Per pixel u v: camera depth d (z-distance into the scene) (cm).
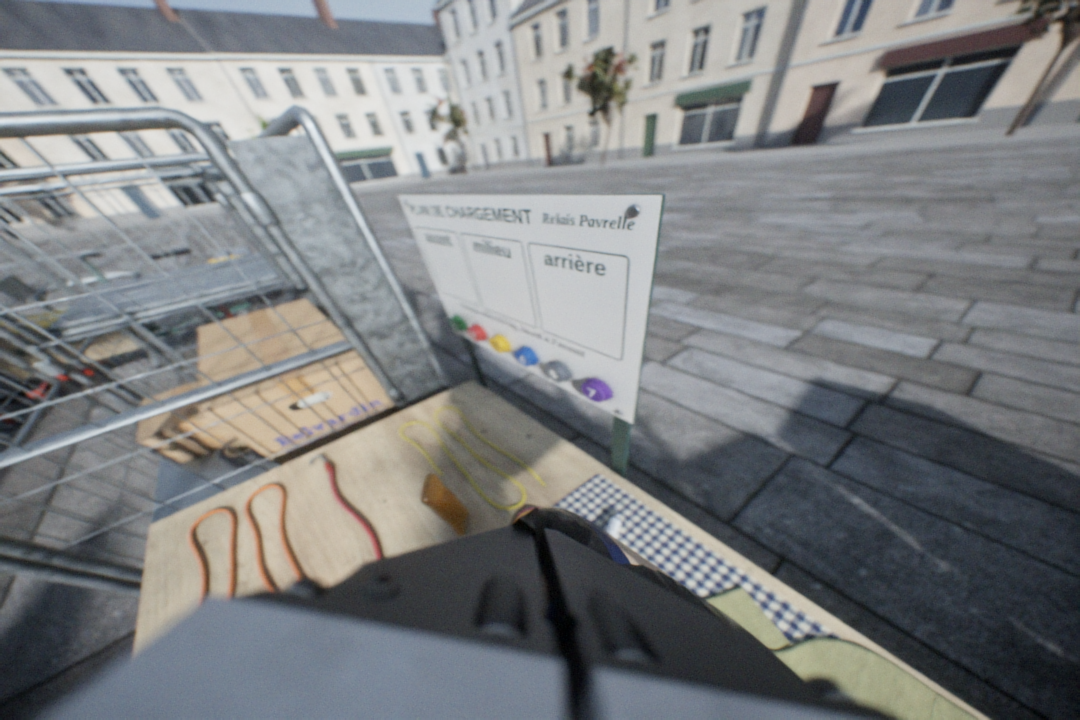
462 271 48.0
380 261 60.9
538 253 33.3
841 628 33.4
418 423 67.1
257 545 47.6
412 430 65.5
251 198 46.1
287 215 50.3
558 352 42.4
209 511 54.3
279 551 47.0
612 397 39.7
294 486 56.8
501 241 36.6
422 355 78.4
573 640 5.1
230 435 94.8
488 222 36.1
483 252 40.7
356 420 82.8
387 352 72.6
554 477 52.5
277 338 87.0
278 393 68.3
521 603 5.6
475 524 47.2
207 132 41.0
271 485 56.9
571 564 7.6
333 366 72.0
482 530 46.4
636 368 33.2
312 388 71.8
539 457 56.3
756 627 33.9
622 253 25.9
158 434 84.2
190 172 134.4
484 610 5.4
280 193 48.5
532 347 46.8
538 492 50.5
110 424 51.5
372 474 57.1
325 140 47.7
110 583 63.8
